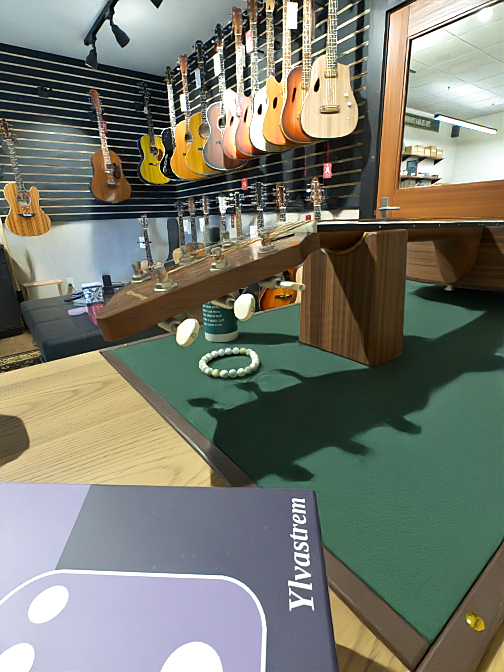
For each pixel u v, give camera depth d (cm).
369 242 30.1
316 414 25.7
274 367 34.0
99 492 10.7
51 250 369.1
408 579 14.0
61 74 337.7
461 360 33.8
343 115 203.0
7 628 7.2
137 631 7.1
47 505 10.3
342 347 35.3
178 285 21.2
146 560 8.6
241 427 24.5
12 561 8.7
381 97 206.1
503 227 44.3
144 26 290.7
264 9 218.9
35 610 7.6
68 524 9.7
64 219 367.9
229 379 31.9
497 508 17.1
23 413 28.4
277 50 258.0
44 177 348.9
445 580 13.9
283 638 6.8
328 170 213.7
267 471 20.2
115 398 30.2
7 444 24.4
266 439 23.1
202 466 21.4
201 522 9.5
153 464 21.8
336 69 195.5
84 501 10.4
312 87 197.8
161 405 27.8
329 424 24.5
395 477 19.3
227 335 41.1
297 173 269.8
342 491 18.5
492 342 38.0
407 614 12.7
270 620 7.1
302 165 264.1
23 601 7.8
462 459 20.5
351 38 211.3
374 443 22.2
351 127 205.1
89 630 7.1
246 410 26.7
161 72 382.2
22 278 359.3
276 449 22.1
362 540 15.7
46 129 340.7
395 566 14.5
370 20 199.6
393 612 12.8
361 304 32.2
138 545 9.0
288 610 7.3
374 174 219.1
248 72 286.8
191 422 25.4
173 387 30.8
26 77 322.6
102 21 277.0
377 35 198.4
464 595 13.3
